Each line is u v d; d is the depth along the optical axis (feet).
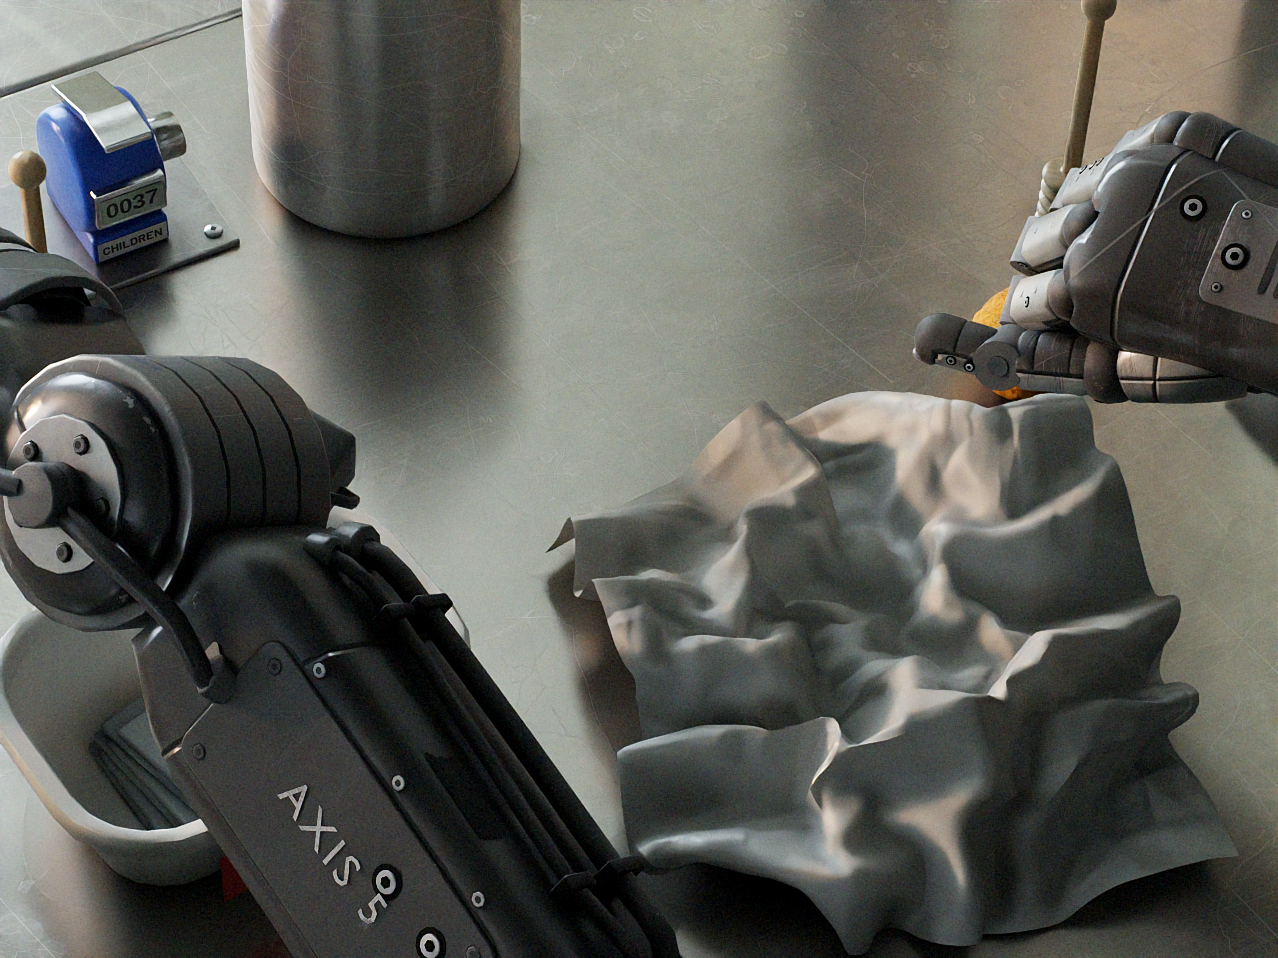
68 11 4.059
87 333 2.587
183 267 3.752
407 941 2.304
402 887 2.306
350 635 2.376
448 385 3.638
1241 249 3.082
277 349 3.667
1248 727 3.345
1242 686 3.382
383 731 2.323
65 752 3.229
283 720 2.362
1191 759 3.314
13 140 3.891
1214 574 3.488
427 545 3.474
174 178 3.841
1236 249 3.083
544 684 3.350
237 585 2.384
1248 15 4.141
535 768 2.384
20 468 2.409
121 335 2.620
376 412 3.606
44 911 3.134
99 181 3.649
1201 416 3.649
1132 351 3.157
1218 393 3.141
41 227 3.407
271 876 2.373
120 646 3.247
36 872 3.165
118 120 3.609
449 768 2.336
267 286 3.736
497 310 3.723
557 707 3.330
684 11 4.104
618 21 4.086
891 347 3.706
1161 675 3.389
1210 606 3.456
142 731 3.202
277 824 2.369
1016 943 3.151
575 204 3.850
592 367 3.666
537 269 3.772
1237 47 4.096
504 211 3.838
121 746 3.205
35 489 2.400
